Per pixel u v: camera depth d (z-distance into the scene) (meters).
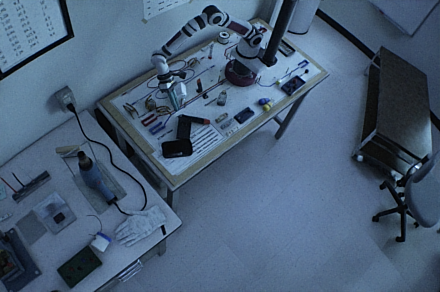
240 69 1.514
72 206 1.312
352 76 2.835
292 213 2.221
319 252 2.115
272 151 2.411
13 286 1.145
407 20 2.281
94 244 1.195
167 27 1.434
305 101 2.637
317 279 2.037
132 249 1.258
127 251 1.253
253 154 2.390
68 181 1.355
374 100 2.523
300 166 2.376
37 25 0.936
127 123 1.457
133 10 1.198
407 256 2.122
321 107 2.627
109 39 1.250
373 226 2.213
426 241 2.179
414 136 2.059
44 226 1.268
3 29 0.845
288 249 2.115
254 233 2.148
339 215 2.234
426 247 2.158
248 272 2.040
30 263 1.190
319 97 2.672
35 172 1.361
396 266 2.087
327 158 2.422
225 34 1.676
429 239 2.188
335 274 2.055
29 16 0.880
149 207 1.332
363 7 2.624
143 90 1.538
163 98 1.523
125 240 1.257
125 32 1.279
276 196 2.266
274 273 2.045
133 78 1.592
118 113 1.477
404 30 2.378
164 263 2.035
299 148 2.439
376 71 2.693
